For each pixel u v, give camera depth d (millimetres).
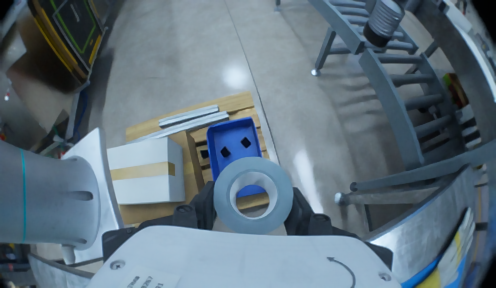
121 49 1411
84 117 1244
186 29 1363
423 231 166
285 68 1166
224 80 1177
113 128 1172
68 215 149
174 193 635
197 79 1199
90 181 199
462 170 176
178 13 1457
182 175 742
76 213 162
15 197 71
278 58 1193
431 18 193
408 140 498
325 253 52
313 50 1195
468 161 195
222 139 918
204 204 103
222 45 1265
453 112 472
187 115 933
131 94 1231
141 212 732
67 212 148
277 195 121
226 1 1441
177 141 799
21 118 534
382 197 518
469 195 155
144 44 1376
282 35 1252
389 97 550
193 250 52
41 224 104
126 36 1465
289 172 997
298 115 1074
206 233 65
